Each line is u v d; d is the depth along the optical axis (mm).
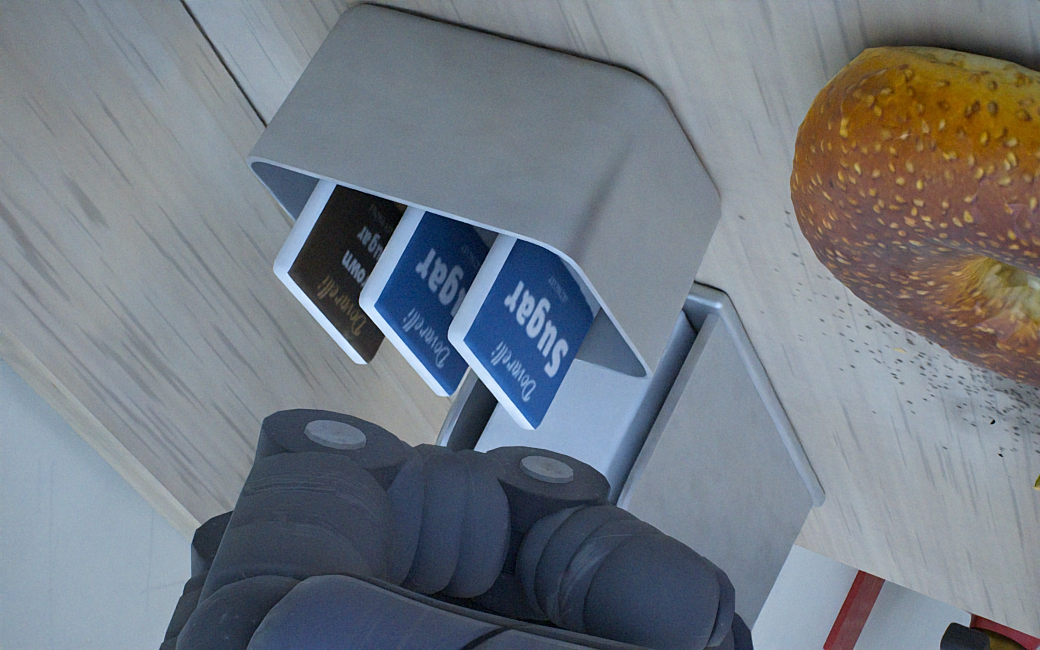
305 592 200
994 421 615
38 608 728
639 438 629
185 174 639
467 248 553
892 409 642
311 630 197
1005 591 736
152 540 773
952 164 439
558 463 247
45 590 728
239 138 656
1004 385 592
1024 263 448
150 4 600
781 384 664
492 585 243
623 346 567
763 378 658
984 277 486
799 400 669
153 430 666
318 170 540
